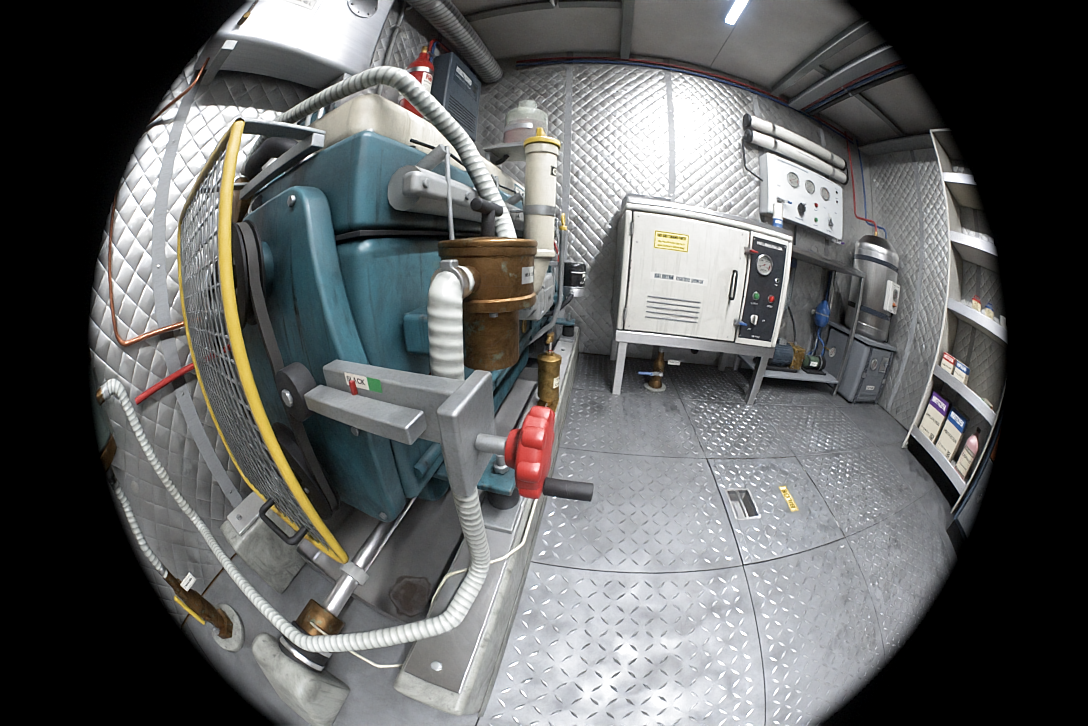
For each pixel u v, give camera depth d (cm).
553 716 19.0
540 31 91.0
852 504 48.7
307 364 24.6
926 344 57.3
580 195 149.3
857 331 110.3
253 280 17.3
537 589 47.3
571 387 129.0
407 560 48.6
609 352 179.3
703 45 77.2
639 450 93.9
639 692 22.5
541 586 48.1
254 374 29.6
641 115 123.8
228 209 9.8
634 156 134.9
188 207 11.0
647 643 33.1
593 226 154.5
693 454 90.1
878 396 102.3
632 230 103.7
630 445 96.7
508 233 37.3
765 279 98.7
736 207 132.1
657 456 90.6
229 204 9.8
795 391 132.2
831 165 92.6
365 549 39.8
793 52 44.0
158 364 16.1
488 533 41.7
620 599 44.3
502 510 45.4
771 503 62.6
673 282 108.4
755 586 39.1
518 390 130.7
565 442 98.4
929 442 37.1
